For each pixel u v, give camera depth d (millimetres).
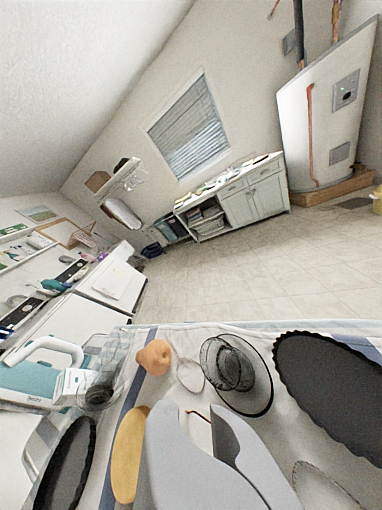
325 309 731
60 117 1136
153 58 1164
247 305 974
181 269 1844
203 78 1236
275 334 216
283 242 1261
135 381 276
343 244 954
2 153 1113
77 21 714
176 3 908
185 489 50
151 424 79
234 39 1055
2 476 372
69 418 289
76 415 286
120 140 1641
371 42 779
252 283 1094
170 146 1638
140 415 210
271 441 147
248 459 63
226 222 2050
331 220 1170
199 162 1715
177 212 1729
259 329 234
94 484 191
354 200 1207
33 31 658
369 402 134
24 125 1021
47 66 802
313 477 122
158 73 1227
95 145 1716
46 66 799
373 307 645
